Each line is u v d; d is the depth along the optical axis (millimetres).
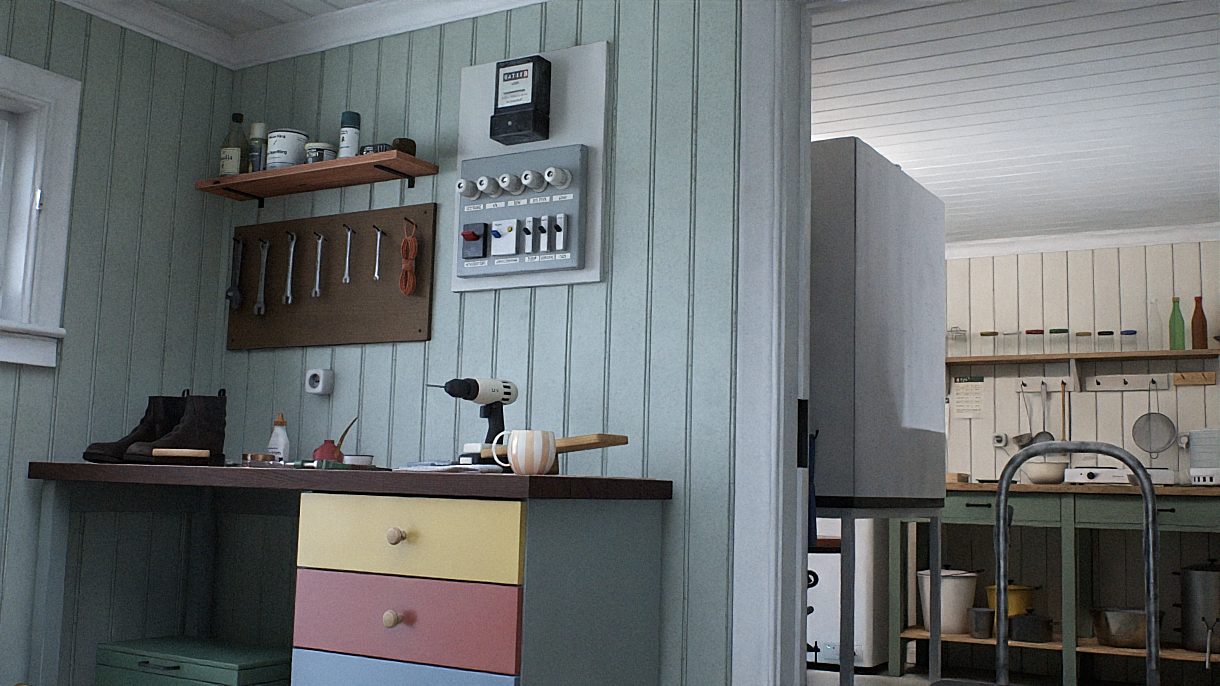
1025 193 5069
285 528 3256
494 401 2716
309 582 2426
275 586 3250
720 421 2635
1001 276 6021
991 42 3387
